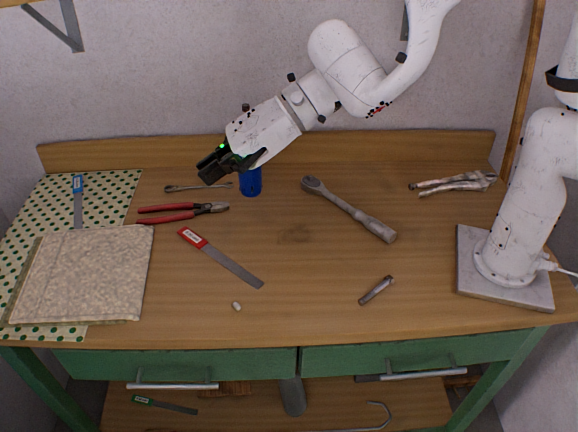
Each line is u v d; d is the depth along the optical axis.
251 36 0.833
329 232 0.818
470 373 1.458
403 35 0.833
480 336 0.711
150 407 1.202
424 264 0.750
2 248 0.785
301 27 0.824
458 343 0.721
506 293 0.674
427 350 0.730
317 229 0.825
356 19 0.815
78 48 0.818
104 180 0.960
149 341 0.635
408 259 0.760
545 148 0.528
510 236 0.642
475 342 0.724
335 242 0.797
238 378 0.766
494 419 1.314
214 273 0.739
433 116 0.974
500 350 0.754
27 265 0.744
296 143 0.970
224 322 0.659
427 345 0.718
